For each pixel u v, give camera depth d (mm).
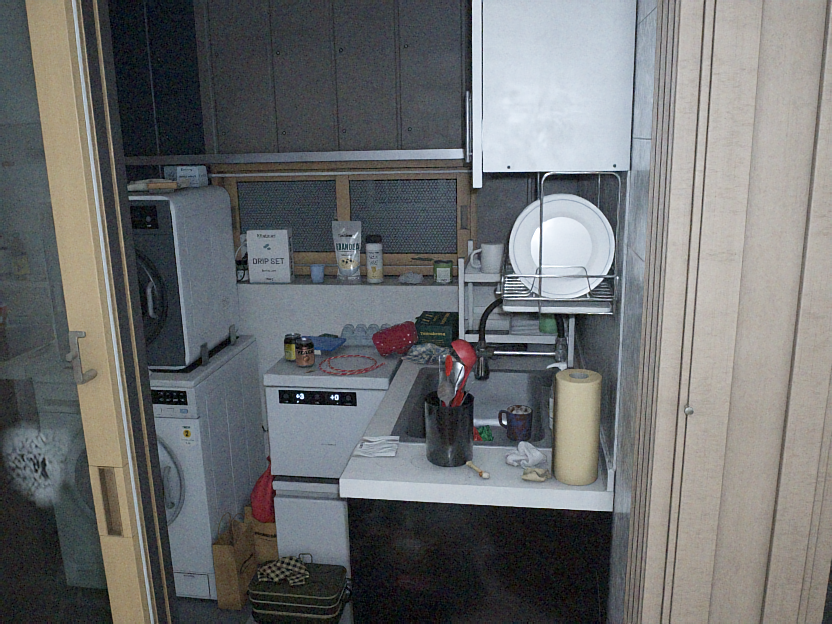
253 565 2620
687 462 1031
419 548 1610
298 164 2863
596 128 1337
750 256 961
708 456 1024
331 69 2725
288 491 2516
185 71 2811
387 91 2712
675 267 978
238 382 2690
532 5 1302
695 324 983
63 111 1082
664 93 986
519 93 1343
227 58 2773
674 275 980
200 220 2437
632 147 1325
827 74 882
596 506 1516
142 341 1285
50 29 1054
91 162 1117
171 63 2812
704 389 1002
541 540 1559
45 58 1066
